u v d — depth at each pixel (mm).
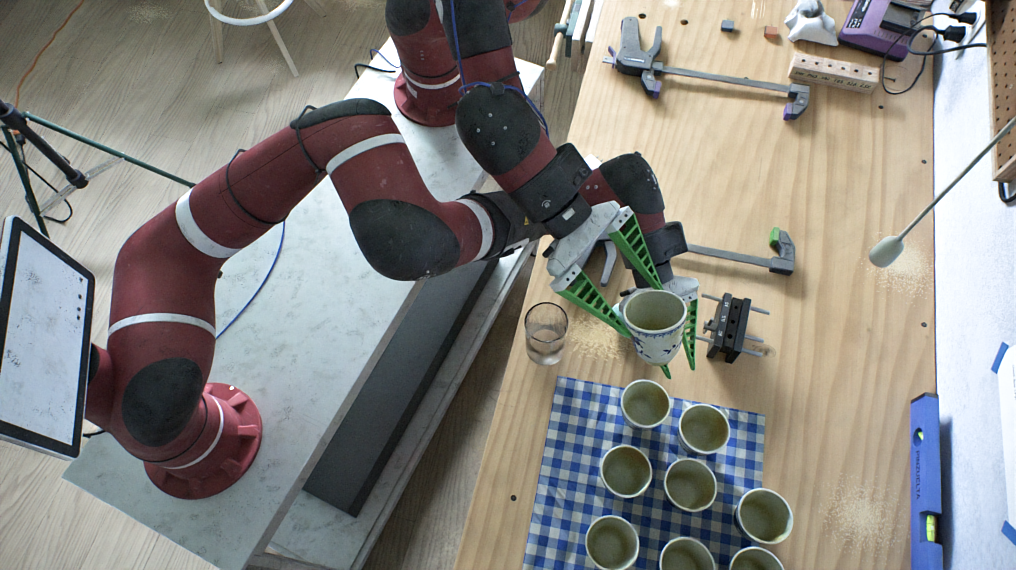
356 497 1780
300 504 1874
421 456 1957
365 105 806
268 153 843
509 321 2246
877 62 1547
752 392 1231
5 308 740
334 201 1439
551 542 1134
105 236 2455
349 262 1374
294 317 1326
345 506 1768
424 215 802
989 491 1016
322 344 1299
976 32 1367
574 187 849
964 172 406
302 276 1365
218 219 904
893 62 1545
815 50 1571
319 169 828
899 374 1235
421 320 1987
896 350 1254
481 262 2062
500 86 804
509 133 808
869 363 1246
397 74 1585
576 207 855
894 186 1405
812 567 1104
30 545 2005
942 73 1488
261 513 1169
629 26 1586
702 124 1494
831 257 1341
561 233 866
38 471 2098
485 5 896
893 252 482
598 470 1181
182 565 1962
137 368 893
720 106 1513
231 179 877
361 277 1358
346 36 2831
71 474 1212
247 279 1367
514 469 1189
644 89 1529
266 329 1318
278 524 1204
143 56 2826
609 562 1104
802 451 1183
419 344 1955
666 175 1441
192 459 1111
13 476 2094
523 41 2779
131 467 1213
